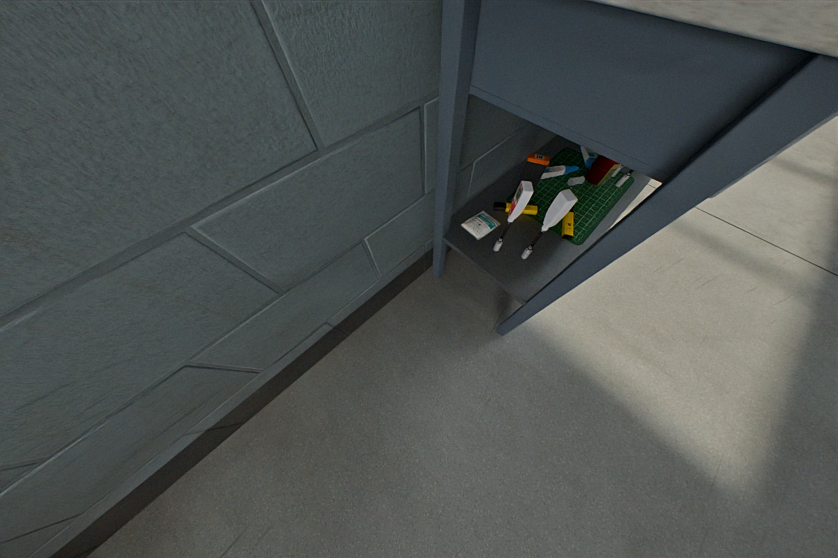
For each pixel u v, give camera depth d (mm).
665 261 1029
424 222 717
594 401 780
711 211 1159
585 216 741
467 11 291
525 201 489
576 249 685
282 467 712
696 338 870
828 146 1378
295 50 253
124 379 365
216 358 476
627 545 621
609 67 251
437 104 443
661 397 782
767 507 651
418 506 664
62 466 389
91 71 179
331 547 629
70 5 159
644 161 279
